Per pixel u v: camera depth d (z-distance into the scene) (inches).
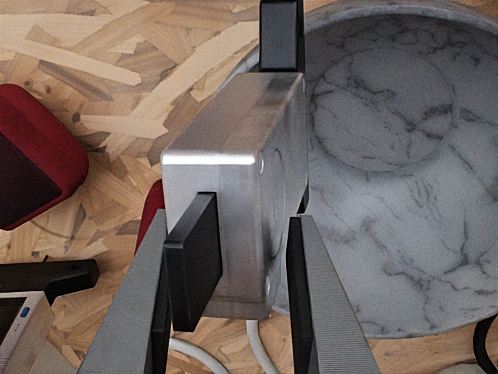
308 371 4.49
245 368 15.17
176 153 4.72
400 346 14.29
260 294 4.97
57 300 14.69
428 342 14.15
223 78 11.46
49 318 12.64
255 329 14.20
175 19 10.99
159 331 4.29
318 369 4.05
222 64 11.32
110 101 11.93
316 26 8.09
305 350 4.39
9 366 11.22
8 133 10.78
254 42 11.06
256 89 6.12
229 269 4.94
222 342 14.81
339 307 4.49
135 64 11.50
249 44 11.08
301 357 4.42
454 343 14.08
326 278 4.73
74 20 11.19
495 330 13.77
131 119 12.08
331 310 4.46
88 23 11.20
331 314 4.43
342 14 7.99
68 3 11.05
